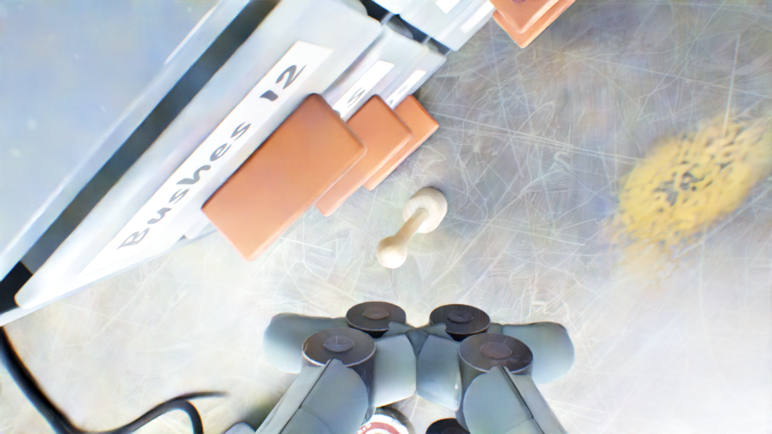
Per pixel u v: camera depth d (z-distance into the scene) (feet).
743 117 1.010
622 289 1.093
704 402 1.093
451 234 1.142
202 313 1.278
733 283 1.053
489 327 0.527
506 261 1.129
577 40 1.045
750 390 1.074
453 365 0.481
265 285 1.238
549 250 1.109
